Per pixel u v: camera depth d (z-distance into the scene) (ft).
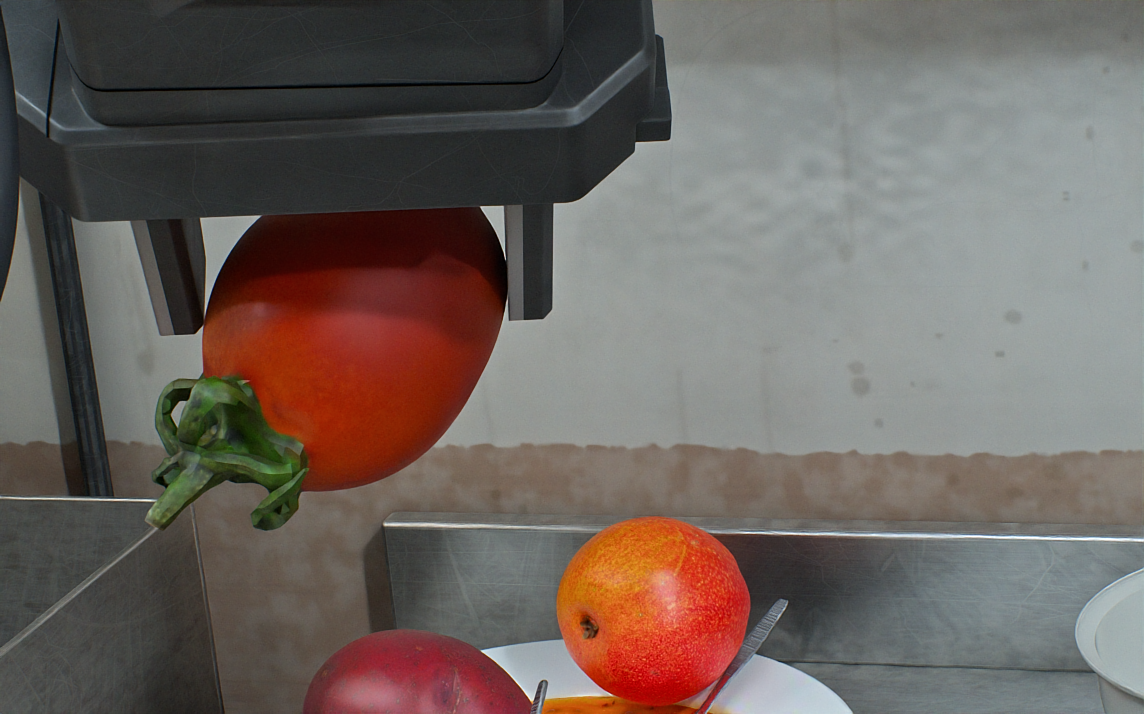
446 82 1.512
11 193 1.283
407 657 3.088
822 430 3.677
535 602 3.822
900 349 3.608
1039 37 3.426
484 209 3.728
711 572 3.344
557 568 3.795
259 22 1.461
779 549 3.684
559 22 1.509
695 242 3.649
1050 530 3.579
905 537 3.624
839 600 3.680
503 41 1.486
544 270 1.734
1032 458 3.599
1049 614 3.595
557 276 3.725
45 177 1.573
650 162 3.634
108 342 3.972
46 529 3.811
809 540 3.667
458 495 3.875
